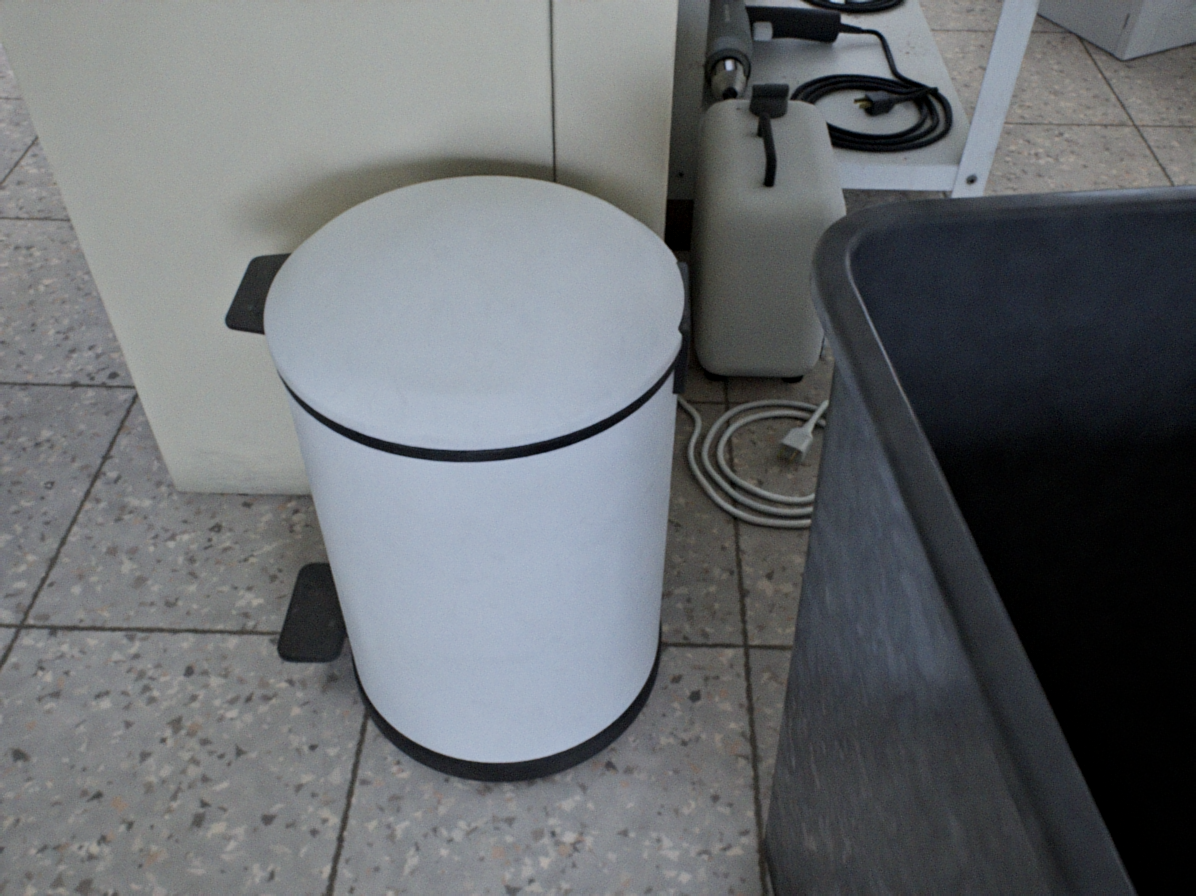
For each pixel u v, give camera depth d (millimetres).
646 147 757
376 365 576
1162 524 607
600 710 797
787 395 1127
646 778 819
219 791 809
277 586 944
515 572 648
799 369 1108
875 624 441
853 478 452
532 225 648
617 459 624
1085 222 465
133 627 912
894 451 356
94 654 893
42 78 735
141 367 912
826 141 1067
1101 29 1694
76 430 1079
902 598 403
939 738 378
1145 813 705
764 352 1089
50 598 933
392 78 727
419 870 768
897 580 407
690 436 1082
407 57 717
